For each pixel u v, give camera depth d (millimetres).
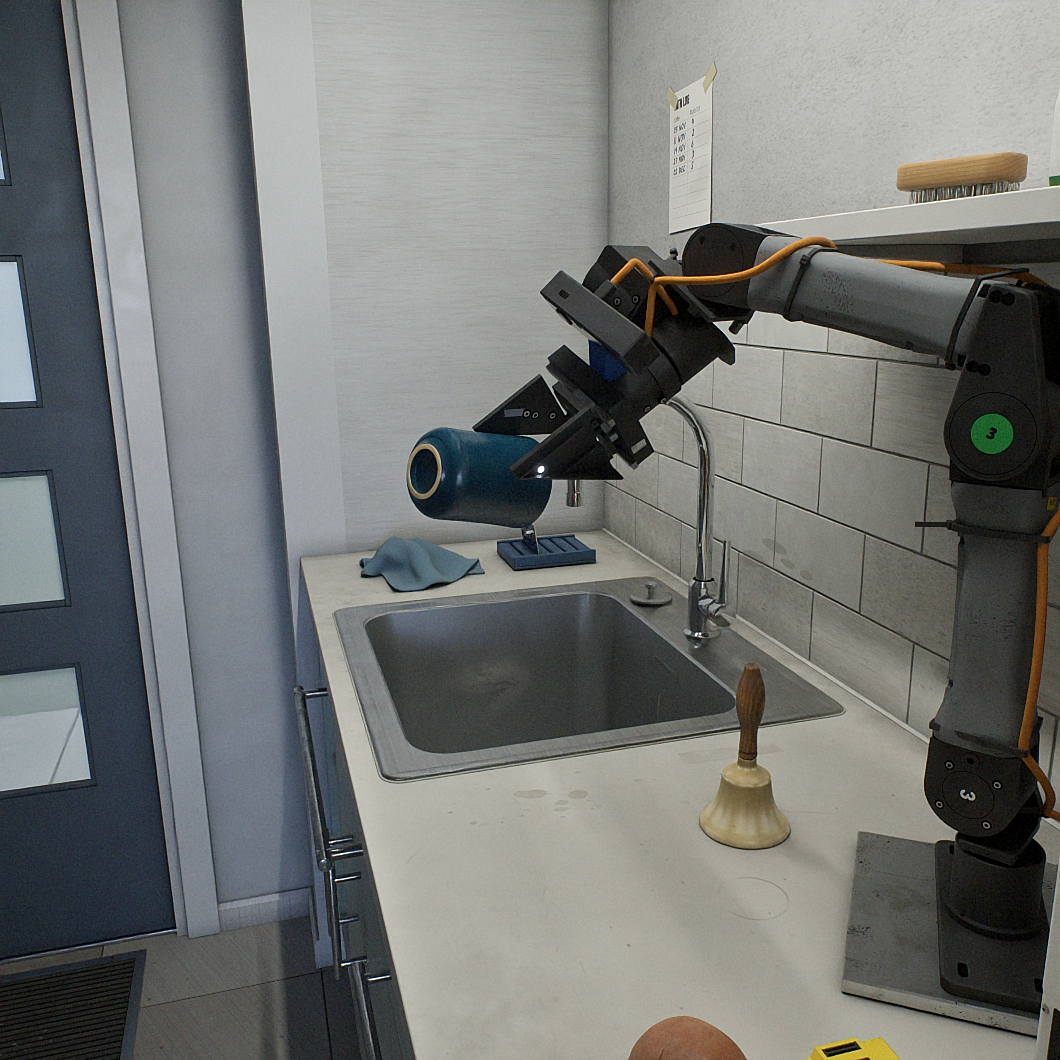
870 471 1113
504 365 1857
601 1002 682
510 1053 638
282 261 1703
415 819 921
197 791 2075
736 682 1216
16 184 1755
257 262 1878
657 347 805
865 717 1117
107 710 2021
